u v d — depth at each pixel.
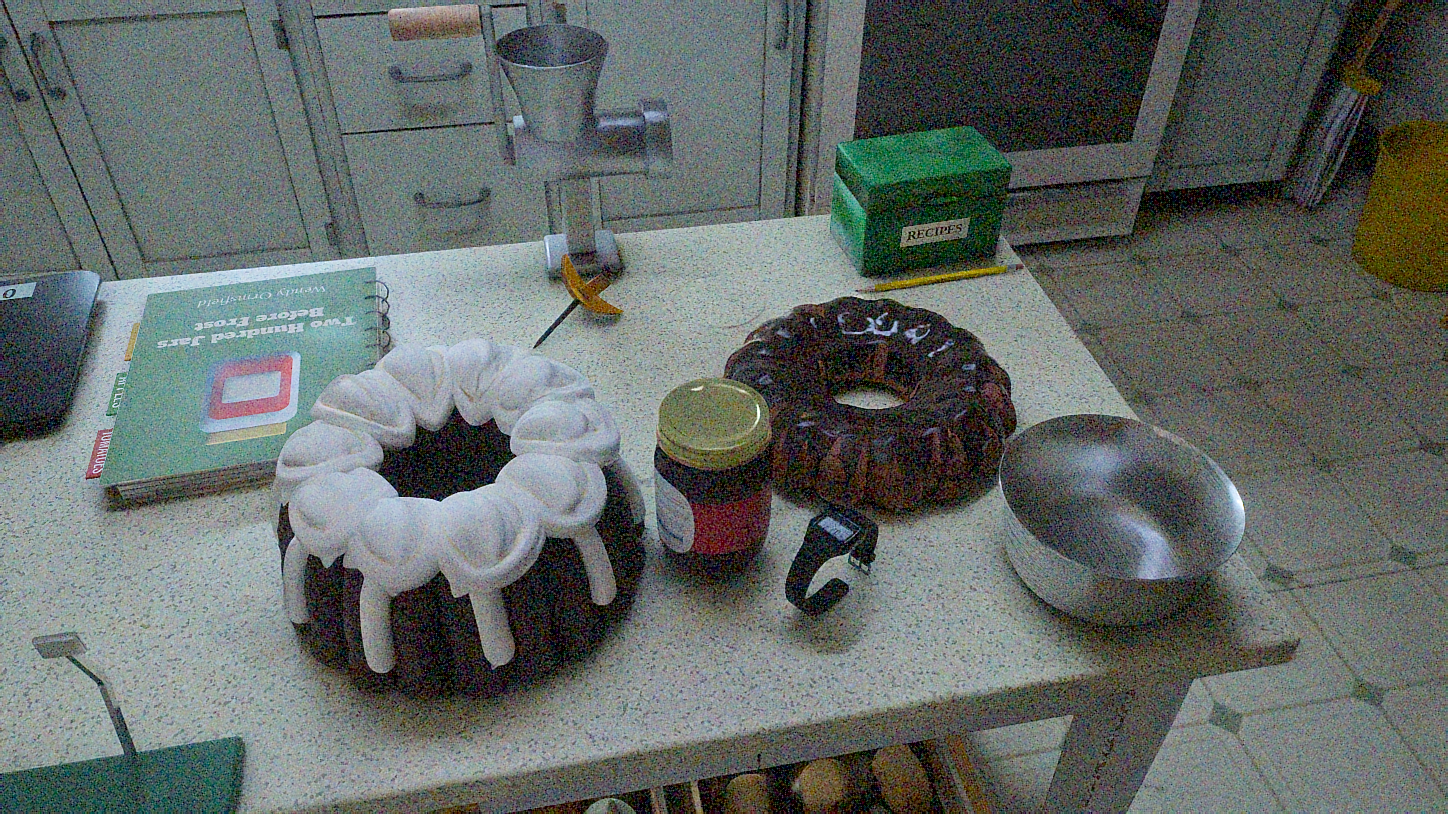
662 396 0.918
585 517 0.665
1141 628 0.737
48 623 0.729
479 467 0.767
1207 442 2.008
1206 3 2.224
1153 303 2.349
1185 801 1.459
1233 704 1.576
